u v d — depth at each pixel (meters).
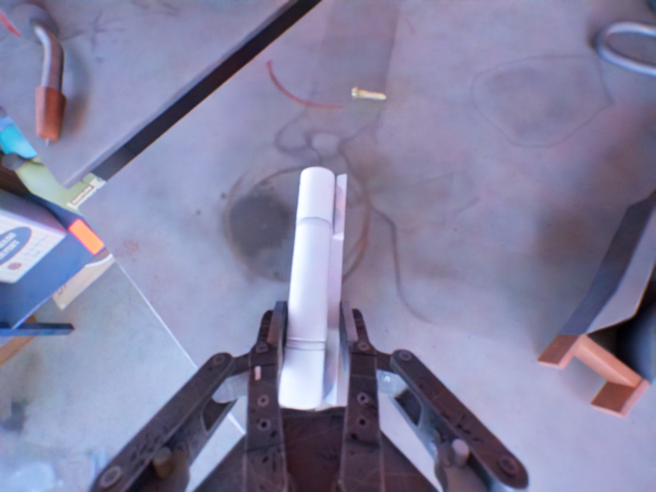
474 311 0.173
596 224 0.180
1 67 0.303
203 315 0.193
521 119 0.209
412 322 0.176
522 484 0.080
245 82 0.254
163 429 0.094
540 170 0.195
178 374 0.964
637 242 0.155
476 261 0.182
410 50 0.242
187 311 0.196
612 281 0.154
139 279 0.208
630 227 0.166
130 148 0.290
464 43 0.237
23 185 1.036
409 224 0.195
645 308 0.159
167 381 0.962
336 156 0.219
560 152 0.197
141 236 0.218
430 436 0.107
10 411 0.996
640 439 0.145
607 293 0.152
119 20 0.303
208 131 0.242
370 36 0.252
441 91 0.225
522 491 0.079
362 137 0.221
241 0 0.289
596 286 0.163
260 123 0.238
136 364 0.992
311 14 0.270
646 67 0.202
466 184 0.199
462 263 0.183
